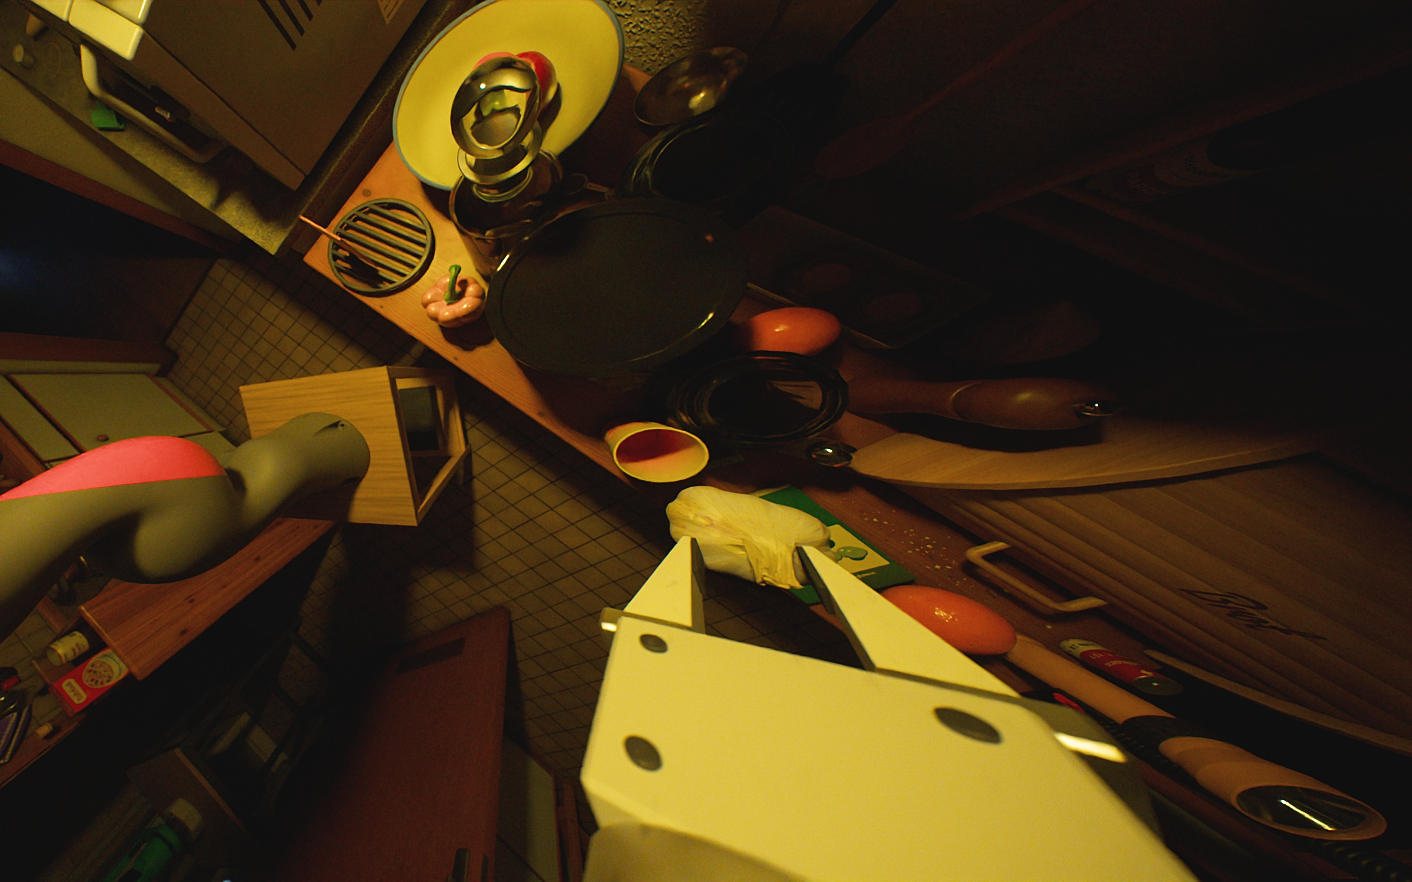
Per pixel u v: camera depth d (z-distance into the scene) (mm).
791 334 335
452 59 410
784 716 67
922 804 51
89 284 2123
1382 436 186
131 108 409
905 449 348
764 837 51
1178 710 586
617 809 60
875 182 343
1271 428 205
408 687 1403
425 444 1231
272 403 780
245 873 1319
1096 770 61
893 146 269
